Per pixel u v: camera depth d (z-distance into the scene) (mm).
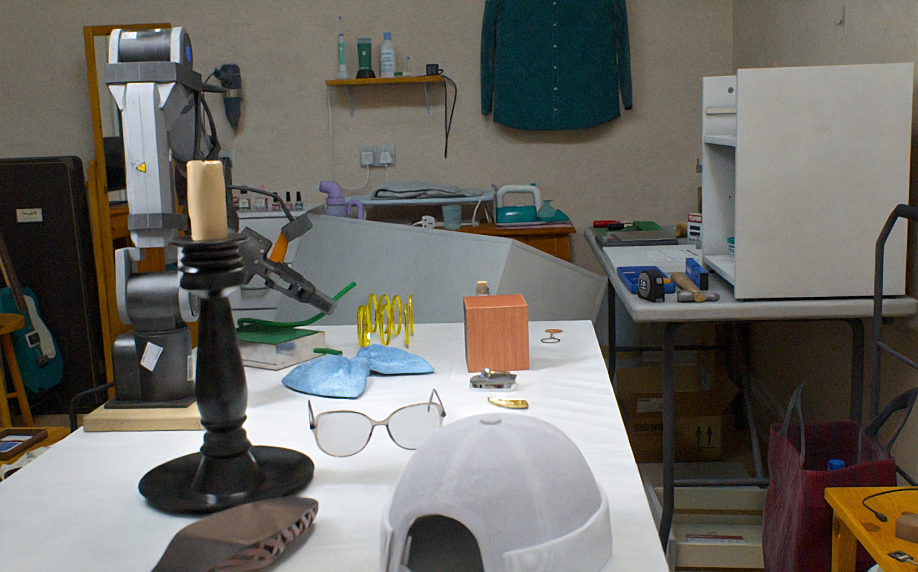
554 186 3924
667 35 3806
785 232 2030
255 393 1231
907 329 2157
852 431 2009
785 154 2004
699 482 2205
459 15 3836
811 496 1739
